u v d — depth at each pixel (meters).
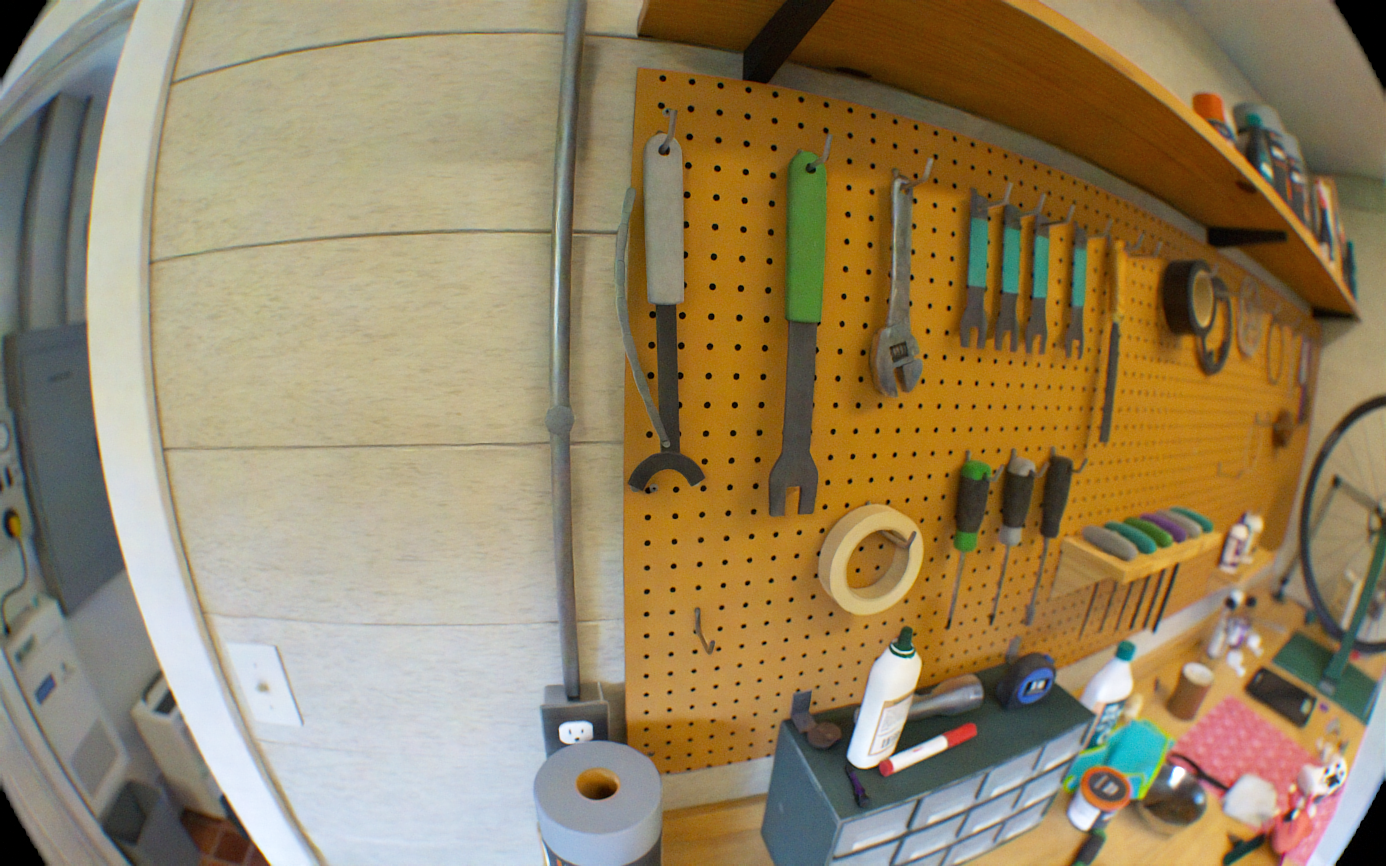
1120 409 0.614
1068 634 0.700
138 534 0.367
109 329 0.319
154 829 0.731
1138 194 0.574
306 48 0.333
